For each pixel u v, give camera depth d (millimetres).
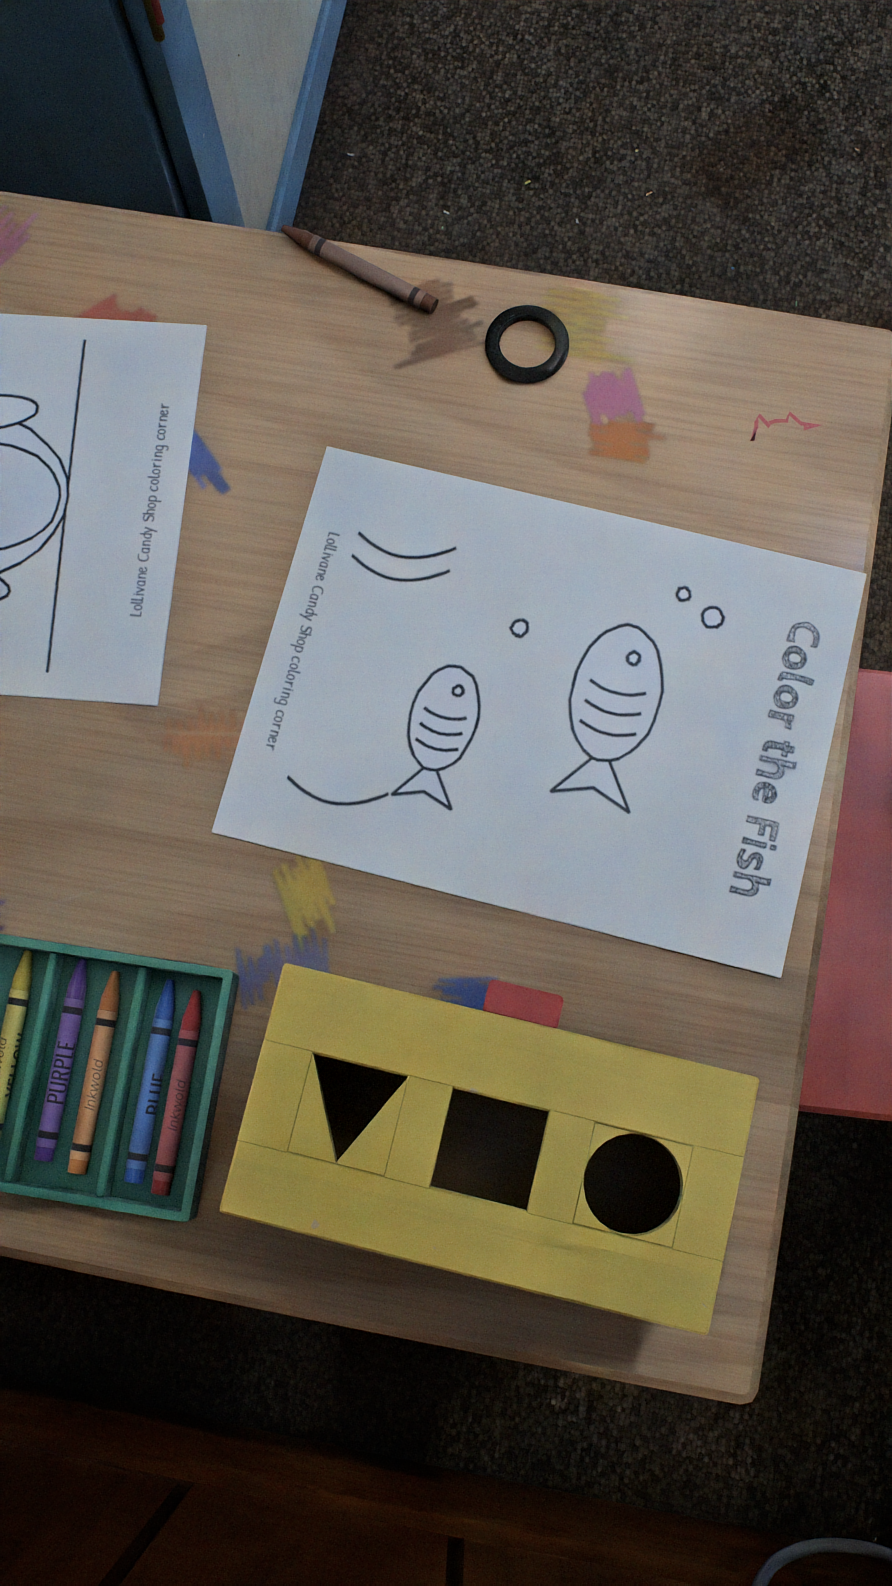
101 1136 644
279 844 672
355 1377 1115
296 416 717
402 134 1338
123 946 665
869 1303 1118
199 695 689
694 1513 1090
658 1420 1104
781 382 716
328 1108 640
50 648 694
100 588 699
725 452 709
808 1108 869
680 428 712
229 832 673
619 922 661
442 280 731
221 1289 633
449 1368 1115
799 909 662
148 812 678
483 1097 640
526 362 721
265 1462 1019
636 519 701
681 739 678
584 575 696
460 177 1327
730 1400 623
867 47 1348
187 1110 645
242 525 706
